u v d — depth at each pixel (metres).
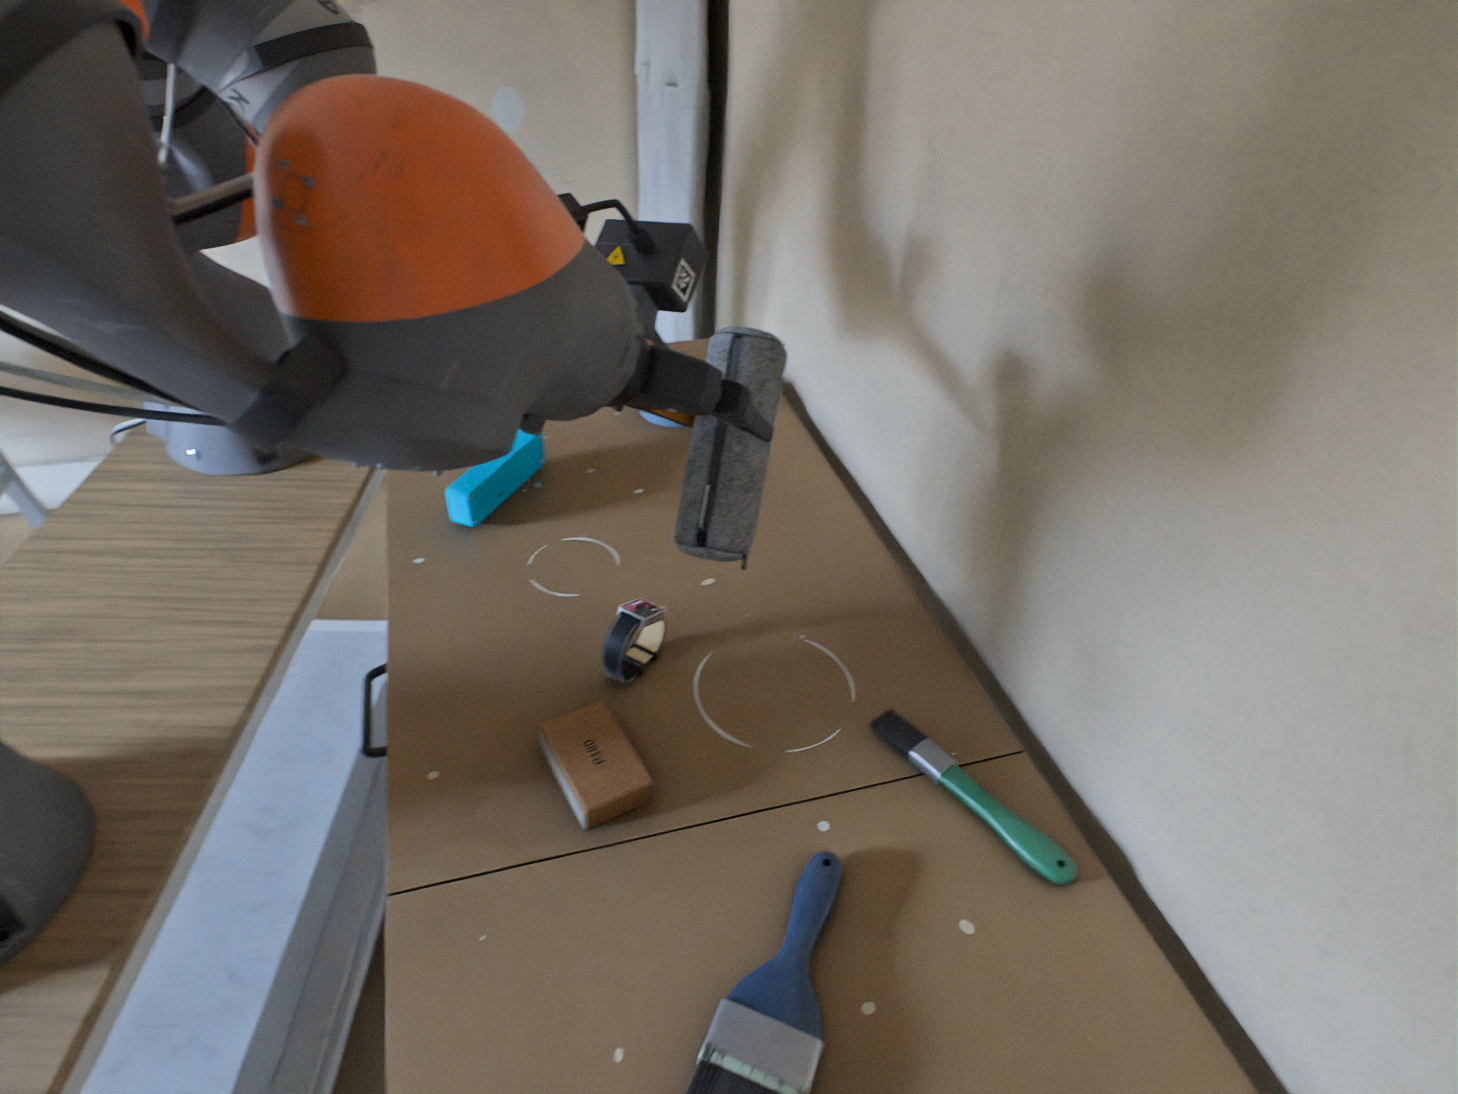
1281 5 0.505
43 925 0.725
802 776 0.795
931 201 0.897
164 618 1.010
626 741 0.783
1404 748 0.498
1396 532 0.484
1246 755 0.607
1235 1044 0.656
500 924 0.676
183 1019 1.094
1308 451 0.529
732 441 0.697
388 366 0.378
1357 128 0.473
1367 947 0.538
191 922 1.189
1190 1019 0.643
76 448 2.215
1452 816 0.477
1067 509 0.757
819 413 1.270
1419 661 0.482
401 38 1.890
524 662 0.889
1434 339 0.451
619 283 0.487
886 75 0.948
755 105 1.341
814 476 1.171
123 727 0.889
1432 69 0.434
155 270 0.340
